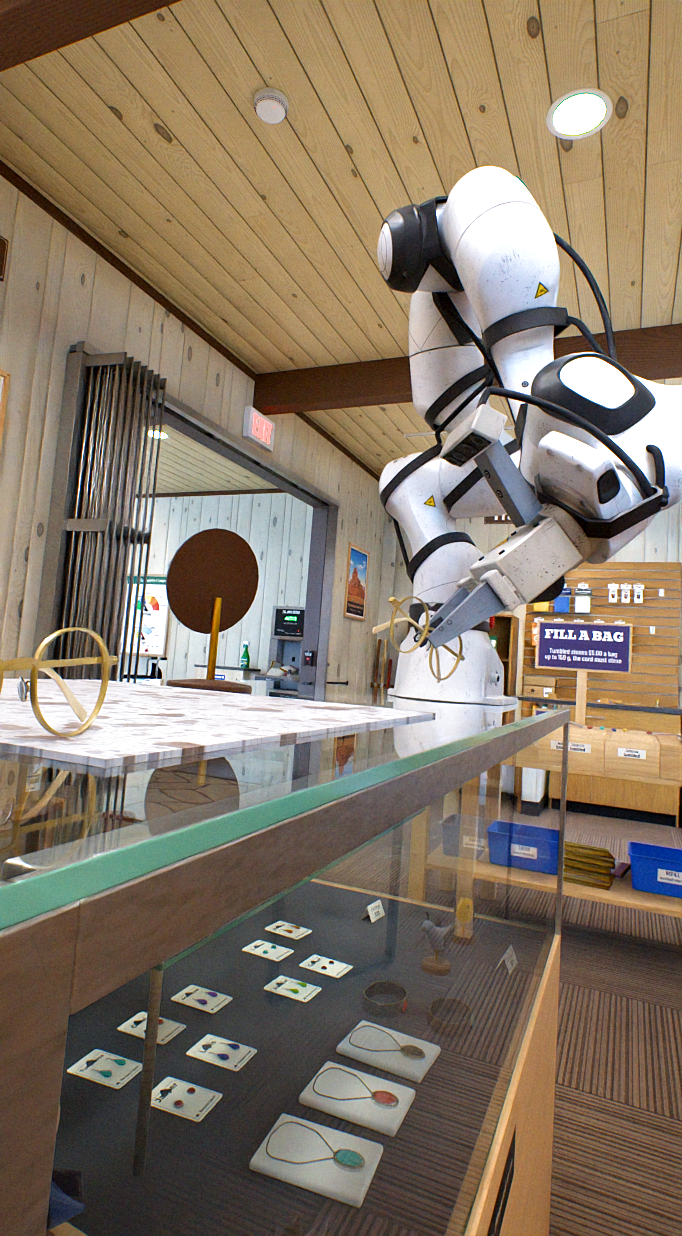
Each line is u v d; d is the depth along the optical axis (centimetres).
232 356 394.2
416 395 100.9
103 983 13.8
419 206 84.1
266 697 68.0
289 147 232.8
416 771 34.0
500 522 601.6
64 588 276.0
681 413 59.8
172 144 235.4
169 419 353.3
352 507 571.8
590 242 271.3
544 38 186.5
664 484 57.4
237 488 709.9
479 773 48.5
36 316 267.5
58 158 246.2
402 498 103.9
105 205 270.5
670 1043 189.8
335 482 538.0
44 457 273.1
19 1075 12.0
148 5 162.0
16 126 232.4
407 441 524.4
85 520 272.1
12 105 223.4
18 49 176.7
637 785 495.8
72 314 284.4
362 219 267.6
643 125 212.8
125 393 292.4
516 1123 71.9
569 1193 131.5
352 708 60.7
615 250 275.2
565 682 563.6
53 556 271.8
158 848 15.3
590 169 232.7
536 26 183.1
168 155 240.7
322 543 524.9
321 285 316.4
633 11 177.1
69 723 33.2
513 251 72.2
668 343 327.5
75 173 253.4
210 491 729.7
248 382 413.9
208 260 303.0
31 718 34.1
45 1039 12.5
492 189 75.5
